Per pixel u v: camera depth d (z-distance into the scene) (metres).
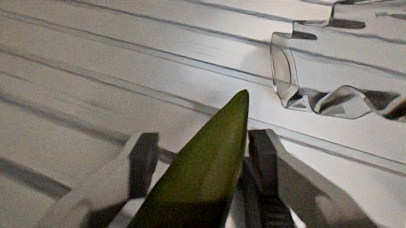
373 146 0.136
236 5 0.219
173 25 0.216
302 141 0.148
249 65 0.175
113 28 0.202
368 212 0.116
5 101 0.162
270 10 0.213
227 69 0.184
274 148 0.065
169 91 0.162
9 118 0.151
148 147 0.067
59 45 0.190
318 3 0.228
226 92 0.161
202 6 0.218
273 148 0.065
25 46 0.190
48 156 0.136
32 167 0.132
